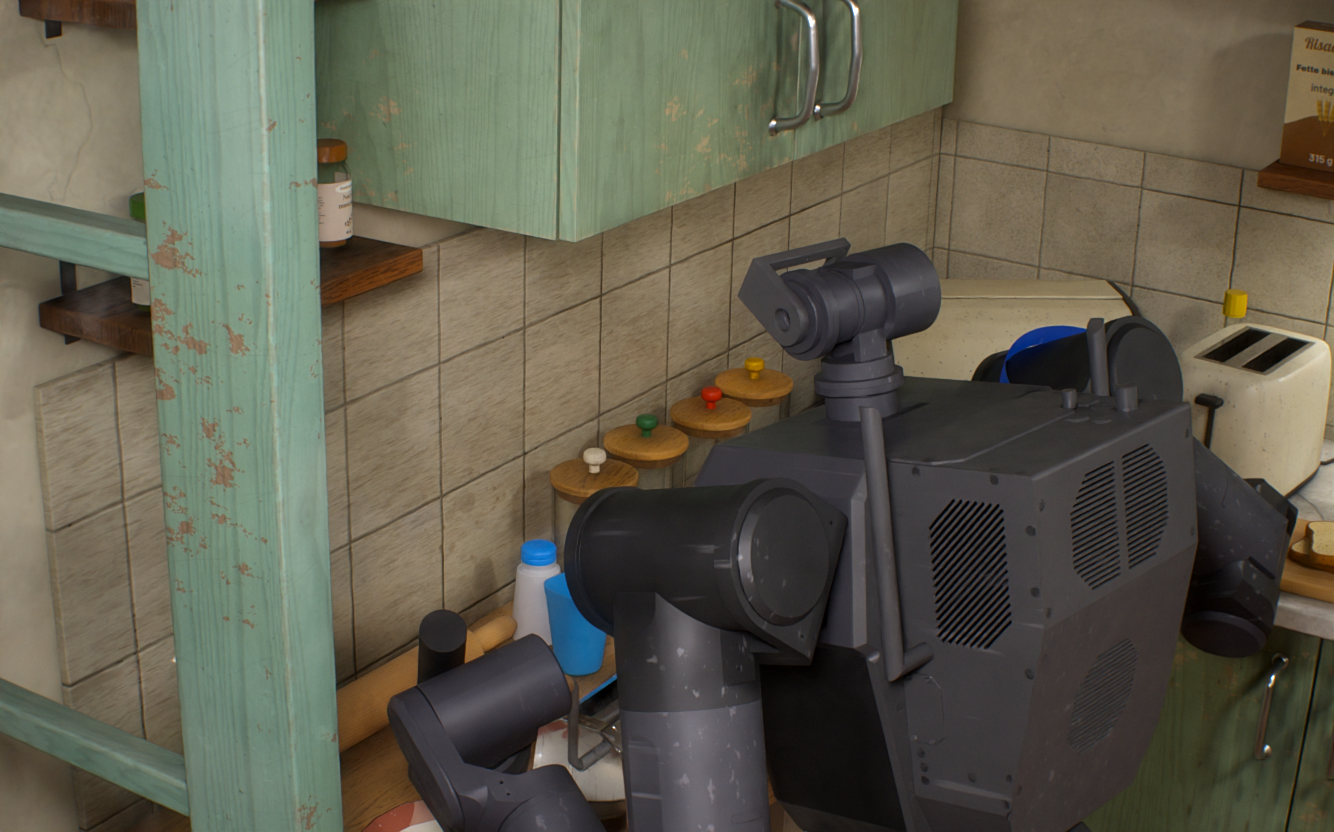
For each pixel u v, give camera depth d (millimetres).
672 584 1222
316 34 1811
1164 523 1343
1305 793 2423
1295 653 2377
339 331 1942
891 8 2147
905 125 2932
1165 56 2826
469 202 1775
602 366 2367
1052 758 1318
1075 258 2990
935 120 3020
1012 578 1250
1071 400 1370
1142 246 2926
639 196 1798
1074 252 2988
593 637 2118
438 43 1739
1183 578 1378
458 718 1406
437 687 1418
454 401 2131
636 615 1245
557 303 2256
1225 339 2658
